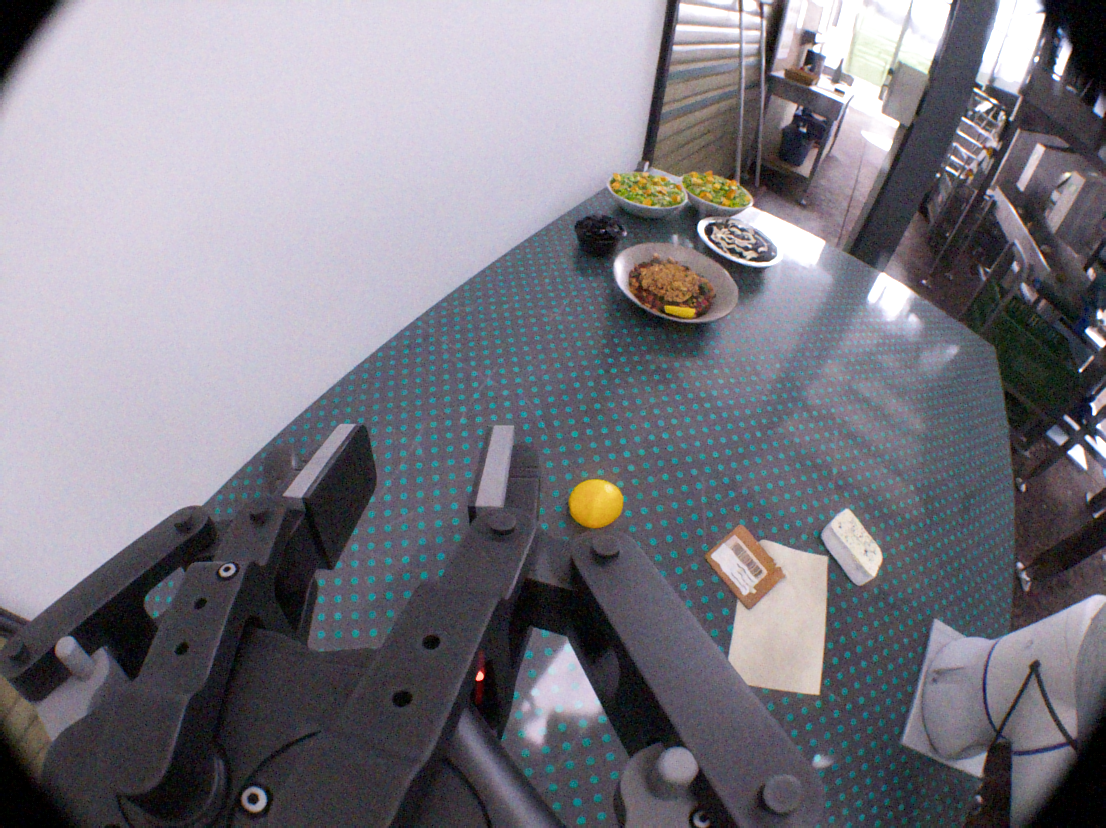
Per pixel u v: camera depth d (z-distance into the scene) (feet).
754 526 2.071
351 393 2.445
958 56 3.333
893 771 1.282
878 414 2.549
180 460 1.734
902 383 2.744
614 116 3.487
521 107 2.523
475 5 1.753
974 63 3.228
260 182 1.480
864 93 28.920
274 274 1.780
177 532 0.240
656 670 0.177
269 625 0.214
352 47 1.432
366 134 1.778
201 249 1.406
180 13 0.800
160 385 1.498
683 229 3.686
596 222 3.215
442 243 2.662
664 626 0.199
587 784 1.376
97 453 1.309
